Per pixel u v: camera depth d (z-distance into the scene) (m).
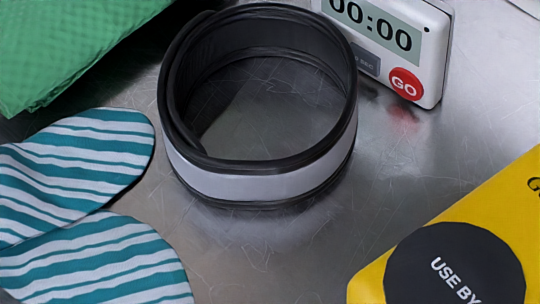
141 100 0.616
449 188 0.579
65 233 0.570
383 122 0.602
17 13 0.613
